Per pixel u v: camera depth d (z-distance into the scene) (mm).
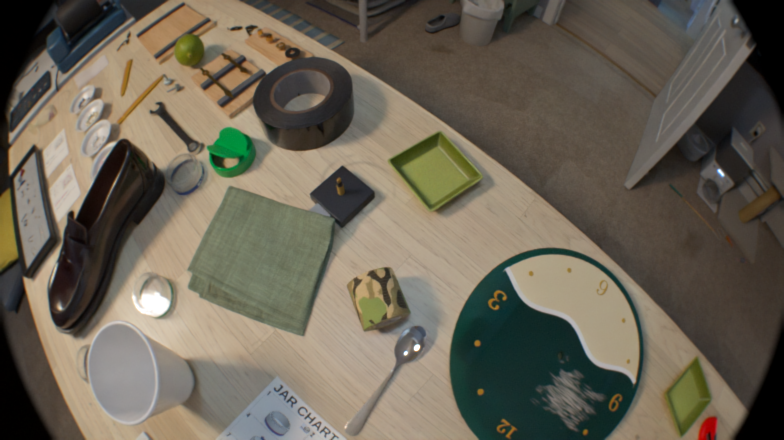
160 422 312
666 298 1150
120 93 521
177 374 280
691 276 1188
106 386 240
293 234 412
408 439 327
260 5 1830
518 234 425
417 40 1676
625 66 1733
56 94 548
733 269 1200
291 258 401
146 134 480
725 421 300
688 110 903
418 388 350
